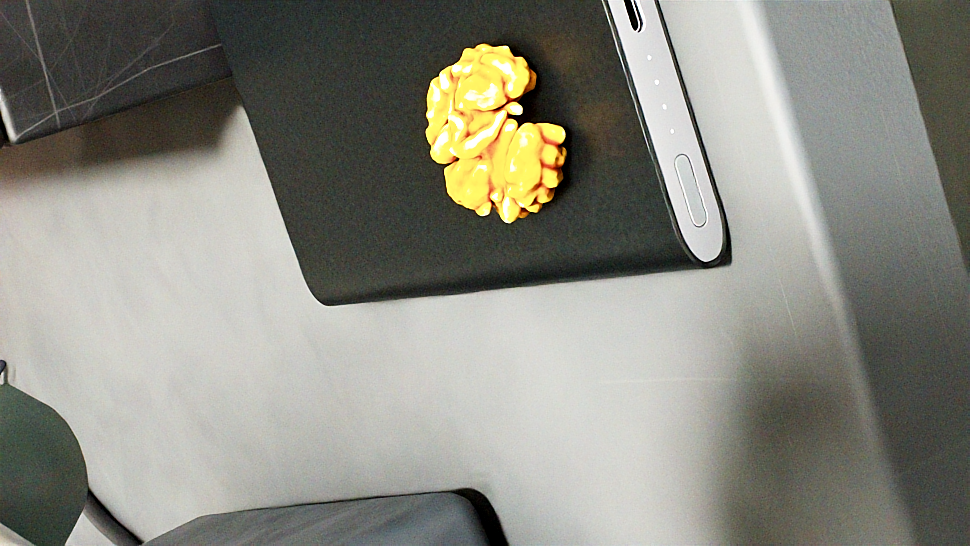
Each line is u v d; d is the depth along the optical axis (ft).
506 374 1.108
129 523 1.761
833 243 0.850
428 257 1.065
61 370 1.764
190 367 1.503
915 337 0.879
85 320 1.663
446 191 1.024
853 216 0.859
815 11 0.852
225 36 1.173
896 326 0.872
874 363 0.861
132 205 1.482
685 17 0.865
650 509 1.034
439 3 0.964
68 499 0.467
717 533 0.990
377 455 1.285
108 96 1.151
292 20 1.096
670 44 0.877
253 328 1.377
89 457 1.788
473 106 0.912
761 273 0.885
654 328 0.971
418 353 1.186
